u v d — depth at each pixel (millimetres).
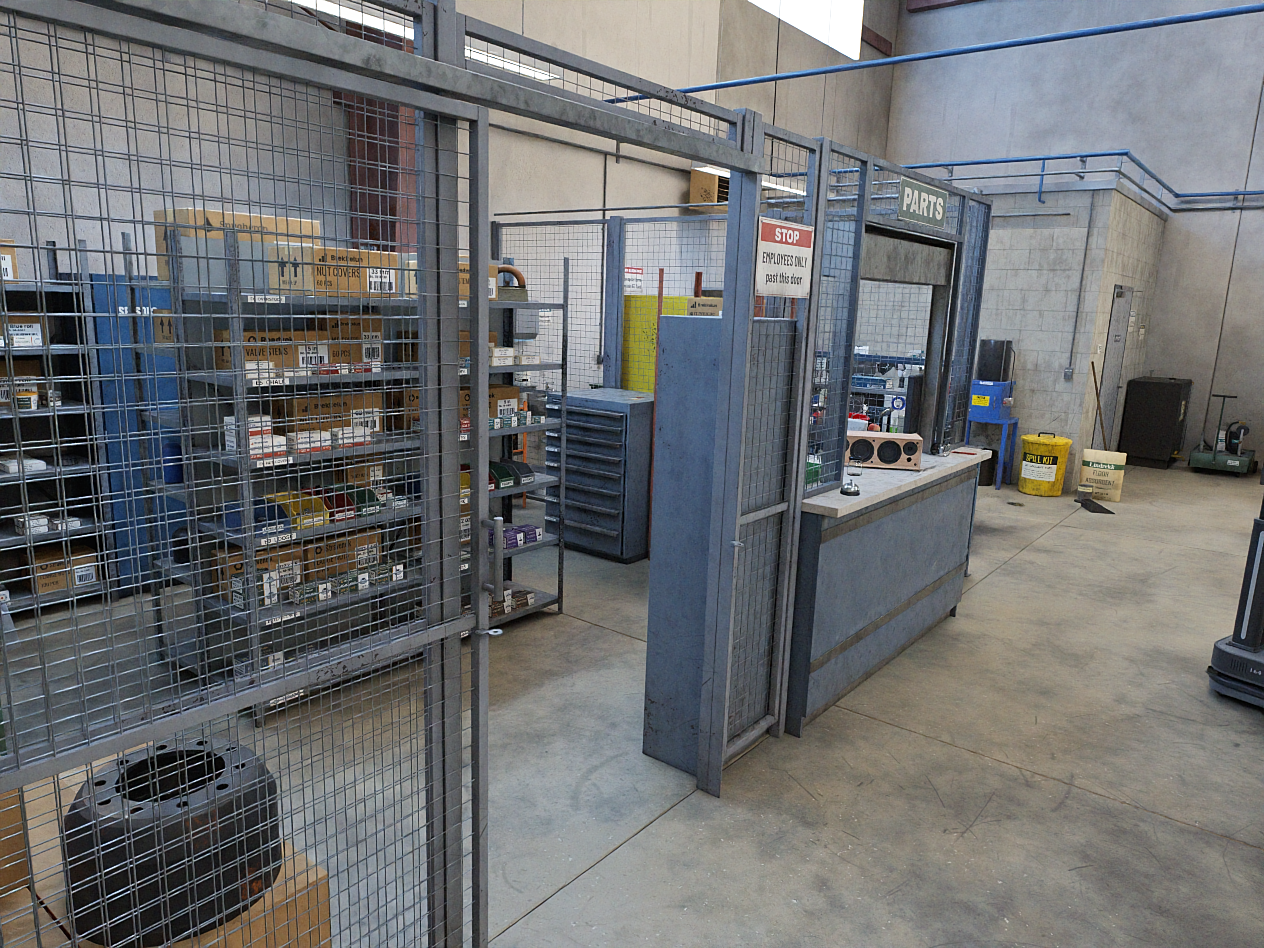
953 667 4431
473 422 2000
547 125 7578
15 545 4895
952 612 5163
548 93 2078
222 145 5447
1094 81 11214
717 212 9340
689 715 3301
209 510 3752
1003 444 8817
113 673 4025
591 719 3748
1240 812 3214
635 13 8241
